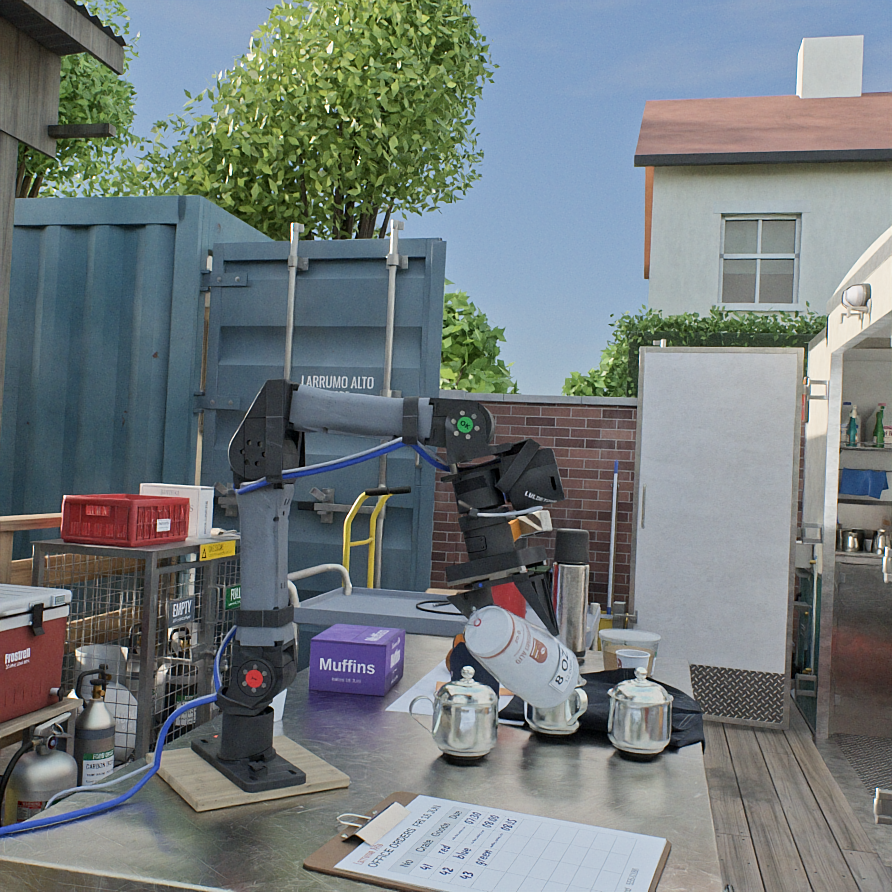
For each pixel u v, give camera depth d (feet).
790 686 15.350
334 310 14.465
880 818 9.678
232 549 12.743
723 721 15.512
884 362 17.263
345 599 8.829
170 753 3.824
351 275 14.445
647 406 16.076
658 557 15.928
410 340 14.186
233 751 3.642
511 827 3.280
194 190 29.465
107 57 11.003
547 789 3.732
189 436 15.043
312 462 14.479
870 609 15.334
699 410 15.813
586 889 2.820
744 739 14.865
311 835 3.161
